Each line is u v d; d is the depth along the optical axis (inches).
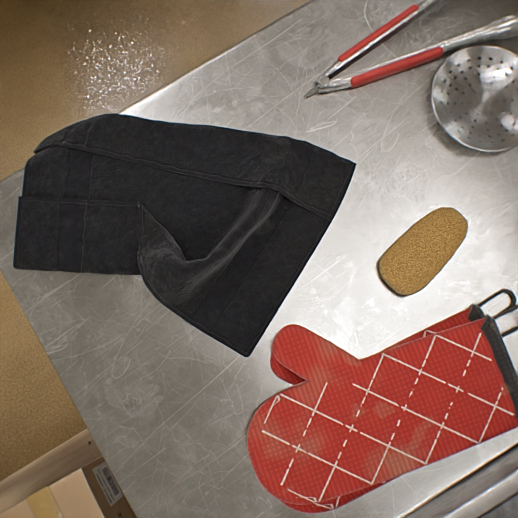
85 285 35.05
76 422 68.08
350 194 35.45
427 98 36.12
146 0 74.49
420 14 36.54
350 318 34.52
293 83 36.40
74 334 34.70
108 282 35.05
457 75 35.87
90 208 35.30
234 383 34.17
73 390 34.29
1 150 72.35
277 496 31.82
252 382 34.16
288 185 34.75
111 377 34.34
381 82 36.30
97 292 34.98
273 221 35.14
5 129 72.68
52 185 35.69
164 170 35.68
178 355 34.43
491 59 36.36
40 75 73.49
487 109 35.81
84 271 35.00
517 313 34.38
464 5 36.83
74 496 53.57
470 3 36.84
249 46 36.75
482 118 35.68
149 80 73.14
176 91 36.47
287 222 35.11
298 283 34.84
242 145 35.38
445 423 31.98
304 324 34.53
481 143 35.03
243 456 33.65
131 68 73.38
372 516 33.11
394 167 35.61
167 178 35.62
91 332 34.69
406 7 36.89
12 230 35.55
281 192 34.43
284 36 36.79
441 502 31.97
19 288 35.10
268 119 36.13
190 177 35.57
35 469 61.98
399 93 36.19
